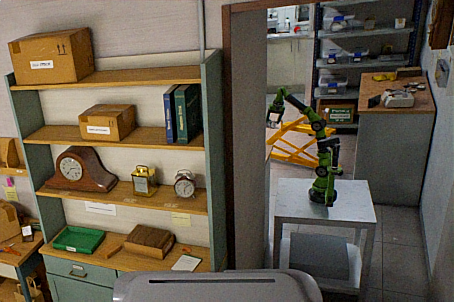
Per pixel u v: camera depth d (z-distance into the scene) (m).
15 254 2.690
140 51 2.105
